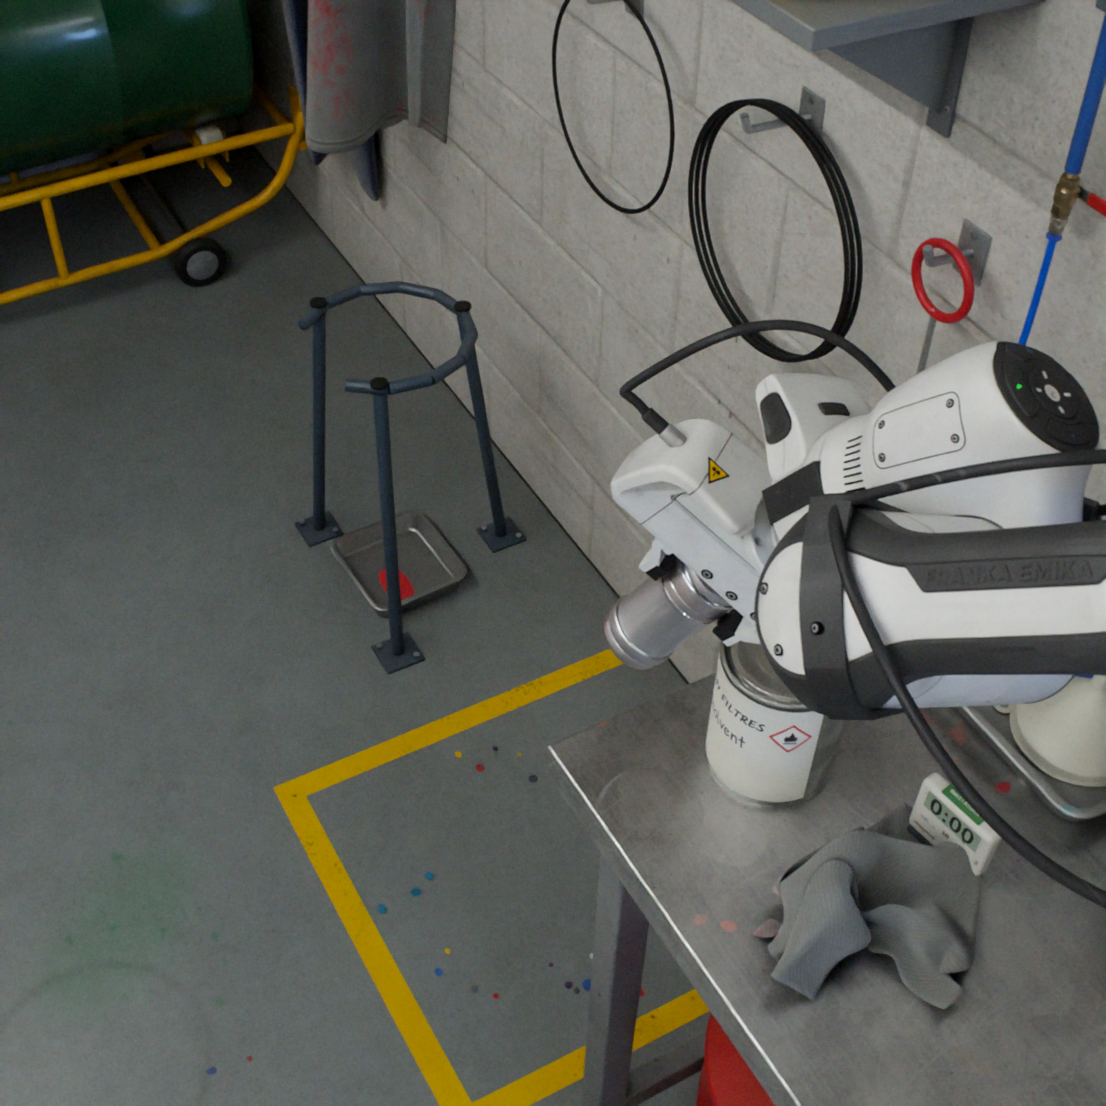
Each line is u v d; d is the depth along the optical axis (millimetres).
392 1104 1887
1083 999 1035
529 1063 1933
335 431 2885
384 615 2513
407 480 2782
